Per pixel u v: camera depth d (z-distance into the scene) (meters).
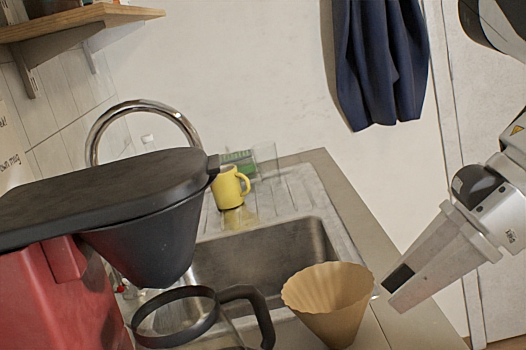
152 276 0.525
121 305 0.965
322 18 1.563
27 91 0.942
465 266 0.454
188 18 1.544
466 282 1.828
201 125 1.637
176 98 1.609
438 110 1.652
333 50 1.591
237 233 1.161
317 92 1.626
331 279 0.750
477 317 1.871
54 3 0.819
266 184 1.449
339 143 1.676
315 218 1.141
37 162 0.913
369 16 1.467
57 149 1.016
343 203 1.176
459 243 0.453
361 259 0.909
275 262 1.179
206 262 1.173
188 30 1.553
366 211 1.105
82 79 1.276
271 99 1.625
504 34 0.420
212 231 1.218
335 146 1.678
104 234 0.480
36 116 0.956
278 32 1.568
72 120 1.137
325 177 1.373
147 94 1.601
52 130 1.014
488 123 1.684
